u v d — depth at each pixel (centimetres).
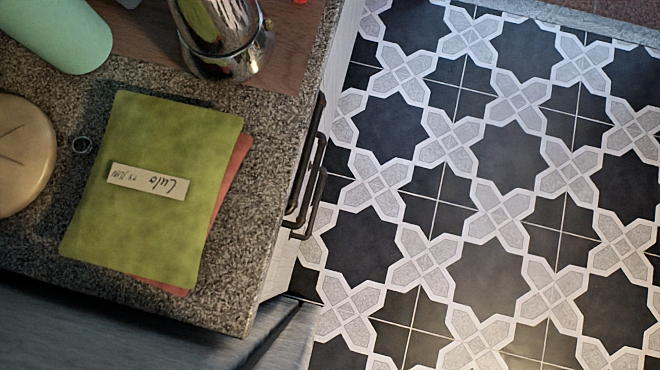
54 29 38.0
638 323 125.4
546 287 127.9
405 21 148.0
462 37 146.6
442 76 143.3
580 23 147.4
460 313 126.3
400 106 140.9
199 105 45.0
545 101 141.3
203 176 39.7
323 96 53.1
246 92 45.3
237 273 41.2
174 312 40.4
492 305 126.8
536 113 140.3
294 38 46.7
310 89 45.4
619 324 125.4
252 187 43.1
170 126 40.9
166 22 47.2
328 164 136.5
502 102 141.2
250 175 43.3
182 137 40.5
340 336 124.9
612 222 132.2
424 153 137.3
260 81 45.6
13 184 40.8
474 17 148.4
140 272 38.4
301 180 50.8
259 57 42.6
